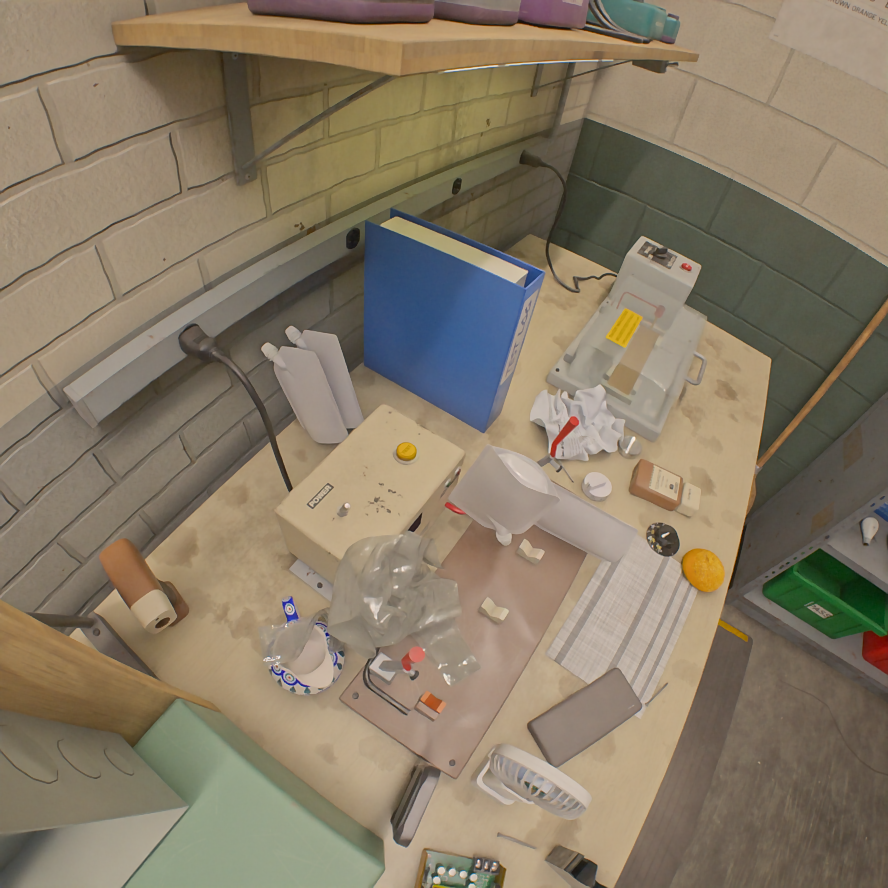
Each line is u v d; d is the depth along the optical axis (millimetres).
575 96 1064
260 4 225
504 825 471
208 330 510
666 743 542
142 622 415
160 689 355
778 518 1547
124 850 272
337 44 193
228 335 583
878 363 1140
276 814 341
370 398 826
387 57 187
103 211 346
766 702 1422
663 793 1220
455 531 697
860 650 1471
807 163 943
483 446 795
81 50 246
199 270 484
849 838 1125
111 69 274
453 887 413
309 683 472
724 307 1358
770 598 1561
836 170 908
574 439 776
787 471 1583
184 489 660
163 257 432
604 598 658
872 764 1281
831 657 1476
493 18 269
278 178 502
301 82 438
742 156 1033
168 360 480
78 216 328
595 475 771
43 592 487
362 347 909
